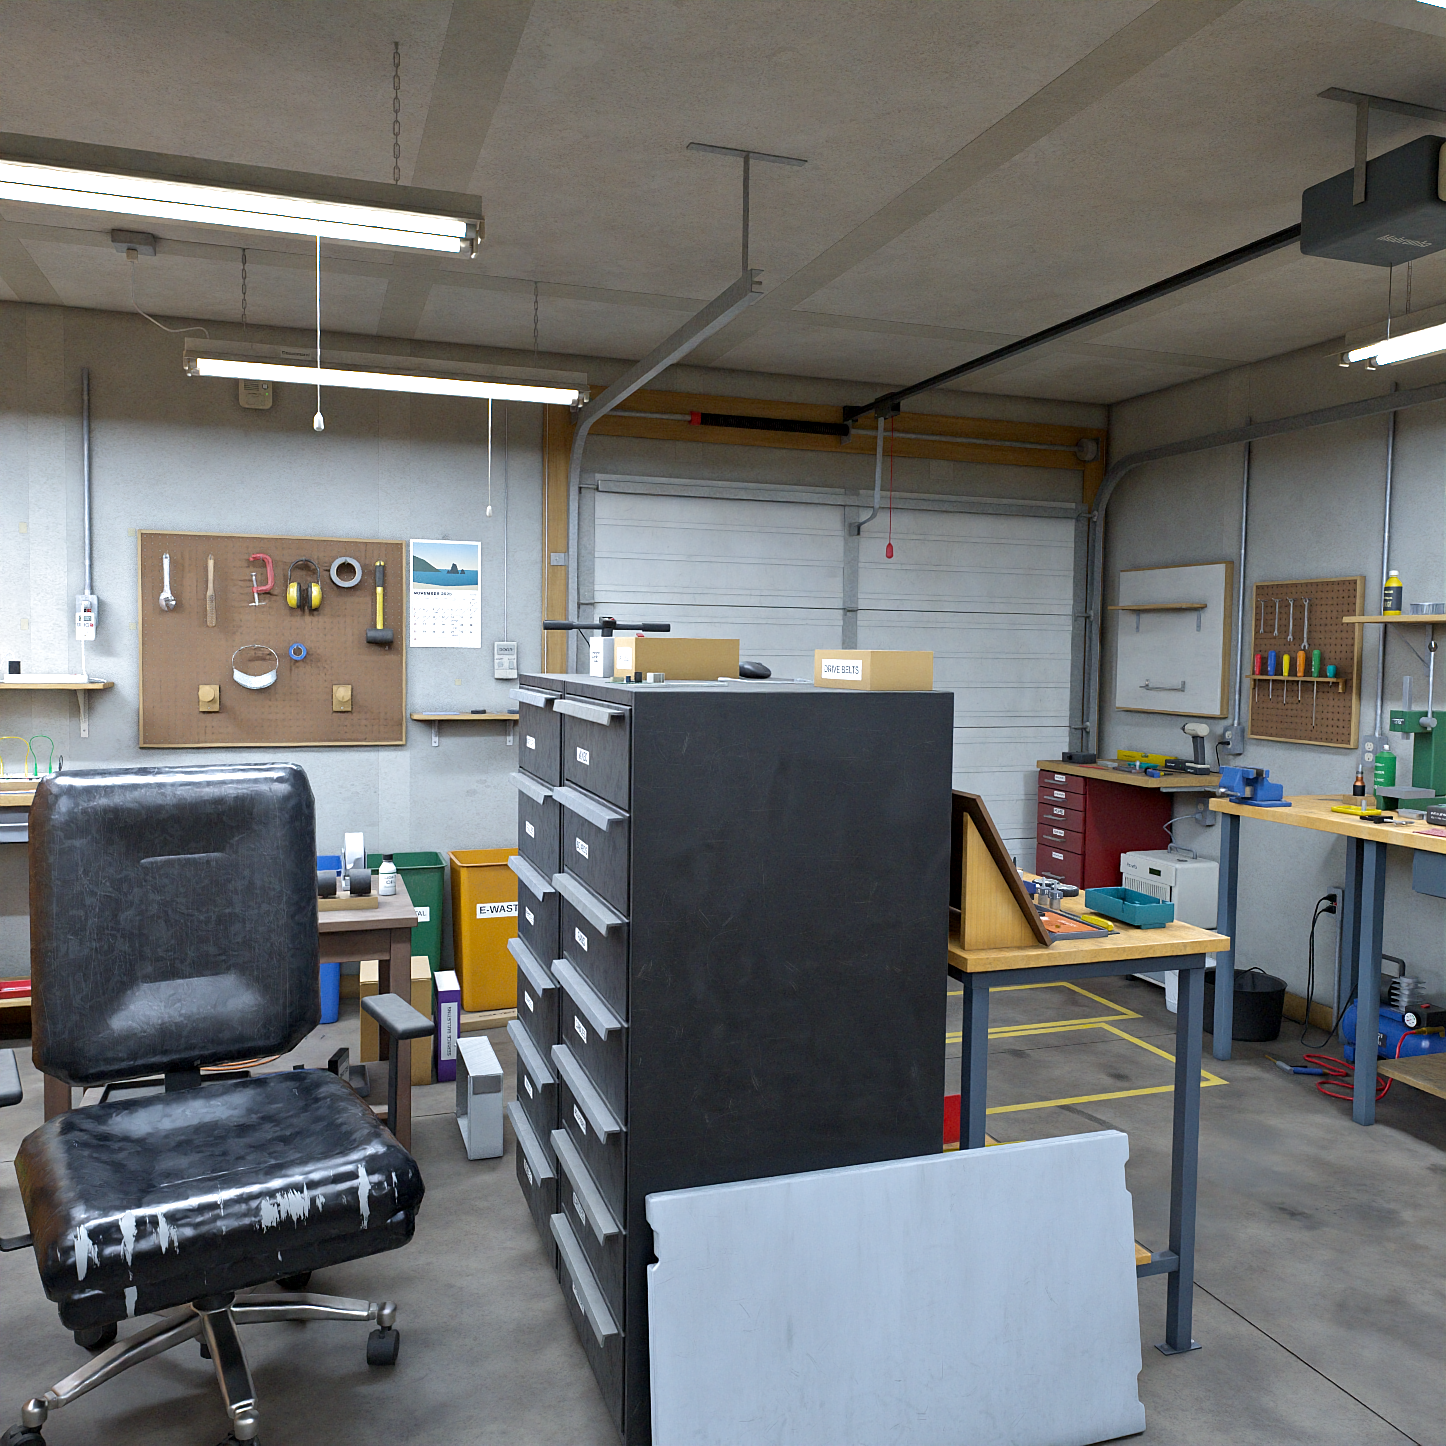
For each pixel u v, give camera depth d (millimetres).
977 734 5692
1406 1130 3670
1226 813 4243
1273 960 4909
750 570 5278
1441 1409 2311
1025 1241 2178
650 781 1967
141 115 2798
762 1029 2056
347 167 3087
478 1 2278
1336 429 4600
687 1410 1953
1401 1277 2800
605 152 2969
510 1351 2455
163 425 4551
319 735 4771
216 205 2303
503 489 4976
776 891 2050
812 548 5368
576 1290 2367
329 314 4479
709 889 2011
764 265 3829
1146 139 2847
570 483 4936
